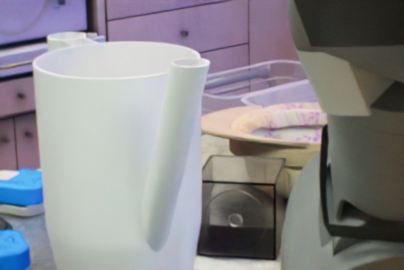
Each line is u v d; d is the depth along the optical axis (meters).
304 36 0.392
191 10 3.540
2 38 3.109
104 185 0.789
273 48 3.830
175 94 0.719
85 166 0.788
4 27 3.106
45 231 1.079
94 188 0.792
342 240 0.489
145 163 0.788
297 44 0.399
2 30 3.102
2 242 0.970
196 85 0.714
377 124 0.412
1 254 0.946
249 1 3.705
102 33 3.326
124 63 0.892
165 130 0.740
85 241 0.808
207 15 3.590
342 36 0.378
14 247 0.958
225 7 3.636
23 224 1.099
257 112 1.244
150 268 0.818
